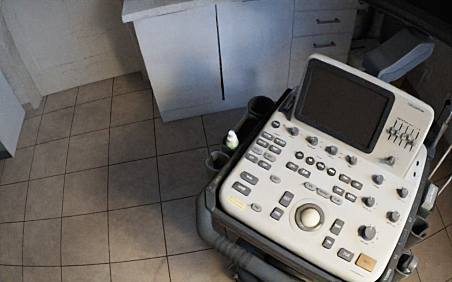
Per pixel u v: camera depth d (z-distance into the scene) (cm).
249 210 70.3
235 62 166.2
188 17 140.0
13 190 169.6
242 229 69.7
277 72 177.4
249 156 77.3
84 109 208.4
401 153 65.1
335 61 67.7
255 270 63.6
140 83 219.2
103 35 197.5
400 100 60.8
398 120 62.8
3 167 182.4
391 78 71.2
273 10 144.2
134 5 123.1
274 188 72.2
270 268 63.5
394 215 61.5
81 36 193.4
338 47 169.2
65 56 202.3
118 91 216.2
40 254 142.0
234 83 178.0
